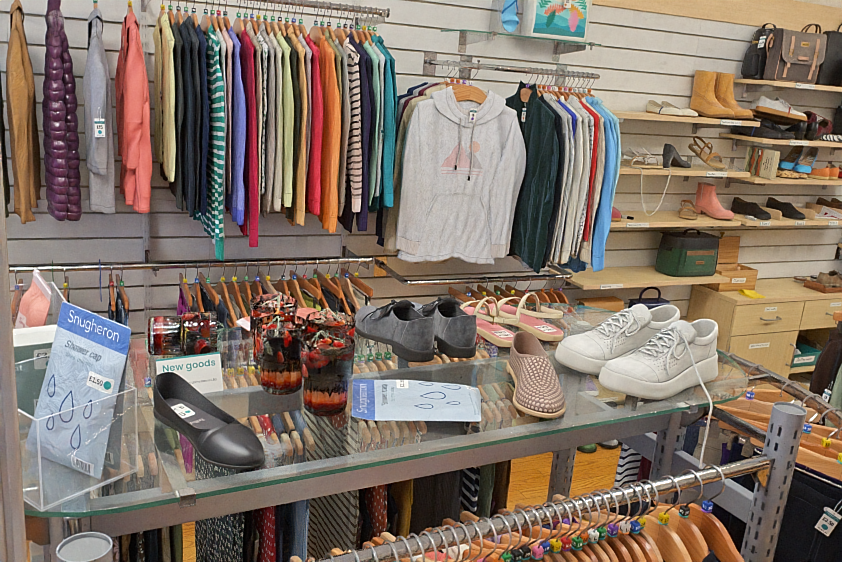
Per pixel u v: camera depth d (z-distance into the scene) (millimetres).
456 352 1542
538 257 3220
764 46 3950
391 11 3236
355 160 2751
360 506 1899
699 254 3979
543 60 3592
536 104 3187
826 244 4757
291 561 1244
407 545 1046
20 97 2271
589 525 1185
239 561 1673
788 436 1374
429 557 1262
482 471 1988
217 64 2490
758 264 4545
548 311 1757
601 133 3206
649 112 3825
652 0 3730
